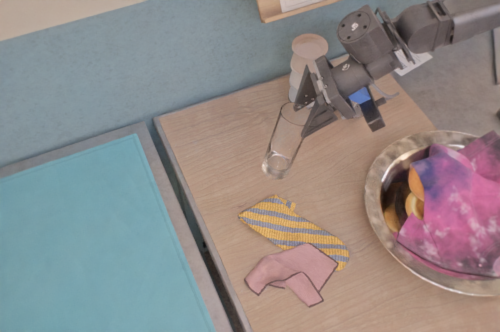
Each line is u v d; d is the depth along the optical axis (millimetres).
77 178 1119
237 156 1144
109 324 927
